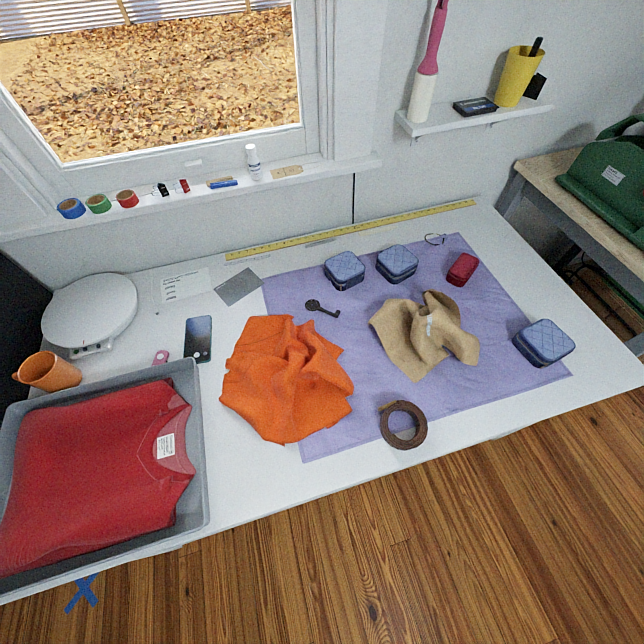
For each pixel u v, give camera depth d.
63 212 0.741
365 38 0.655
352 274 0.879
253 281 0.938
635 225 0.826
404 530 1.203
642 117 0.769
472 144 0.974
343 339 0.821
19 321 0.795
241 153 0.841
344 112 0.766
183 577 1.144
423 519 1.221
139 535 0.582
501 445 1.363
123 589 1.130
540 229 1.483
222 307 0.892
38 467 0.634
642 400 1.454
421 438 0.649
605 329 0.817
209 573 1.148
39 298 0.882
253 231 1.007
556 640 1.027
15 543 0.544
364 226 1.058
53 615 1.096
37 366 0.735
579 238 0.947
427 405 0.718
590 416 1.420
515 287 0.902
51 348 0.833
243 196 0.894
